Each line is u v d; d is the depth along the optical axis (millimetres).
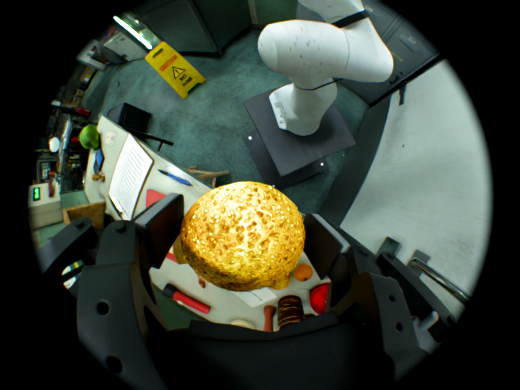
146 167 347
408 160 347
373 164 607
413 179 303
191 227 58
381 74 114
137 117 930
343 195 804
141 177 354
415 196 277
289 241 60
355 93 905
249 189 60
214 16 423
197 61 982
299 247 67
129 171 356
